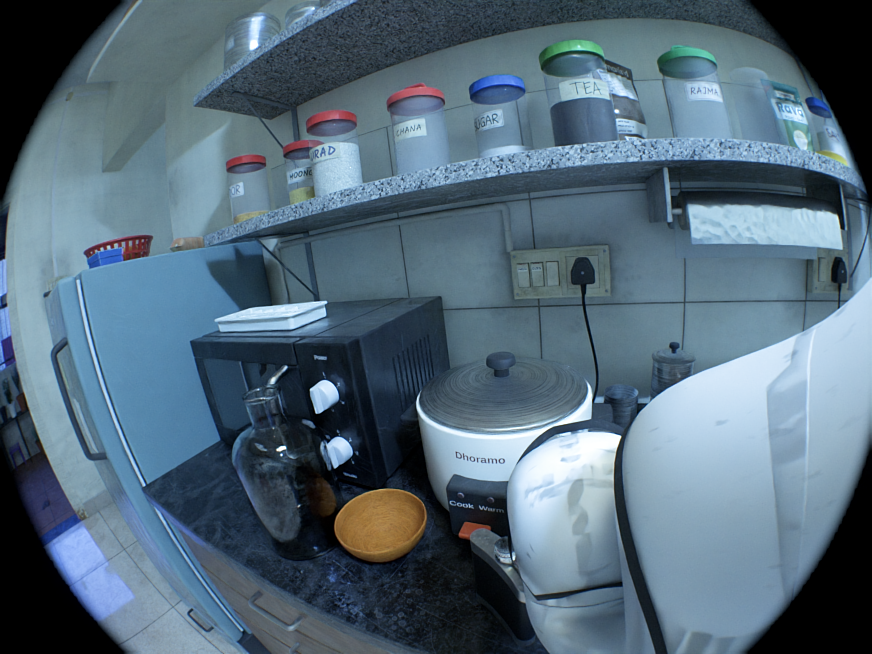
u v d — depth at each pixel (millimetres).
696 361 610
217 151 997
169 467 666
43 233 1169
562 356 726
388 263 834
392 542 419
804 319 481
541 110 608
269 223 616
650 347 645
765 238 346
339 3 442
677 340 619
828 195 301
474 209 705
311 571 379
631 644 67
